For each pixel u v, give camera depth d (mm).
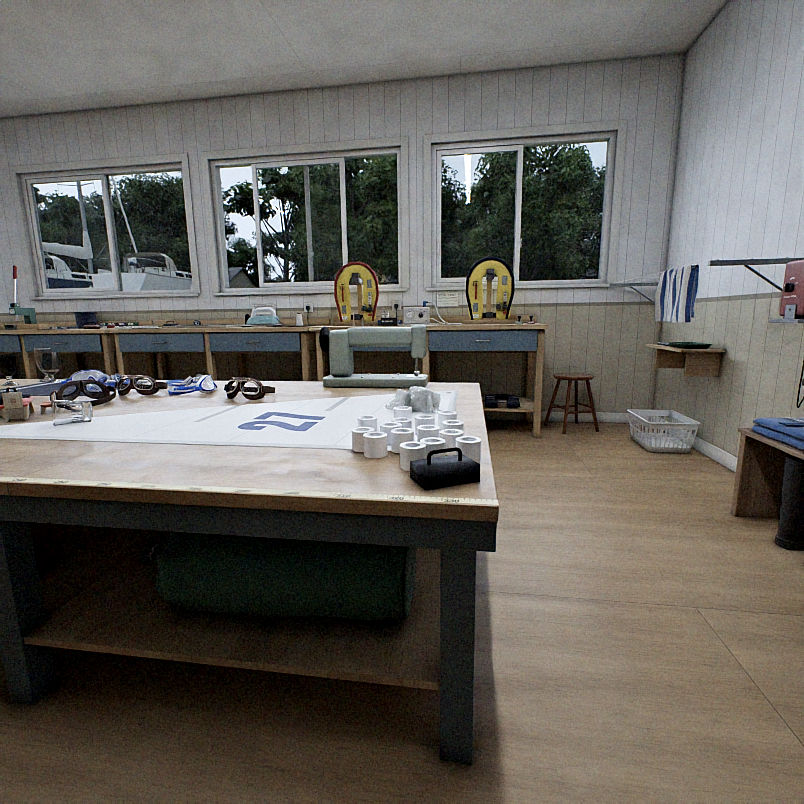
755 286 2555
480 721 1067
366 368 4264
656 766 955
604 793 903
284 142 4001
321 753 994
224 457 1081
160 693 1160
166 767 968
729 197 2824
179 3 2821
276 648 1049
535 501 2326
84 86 3800
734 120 2783
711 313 3014
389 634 1090
